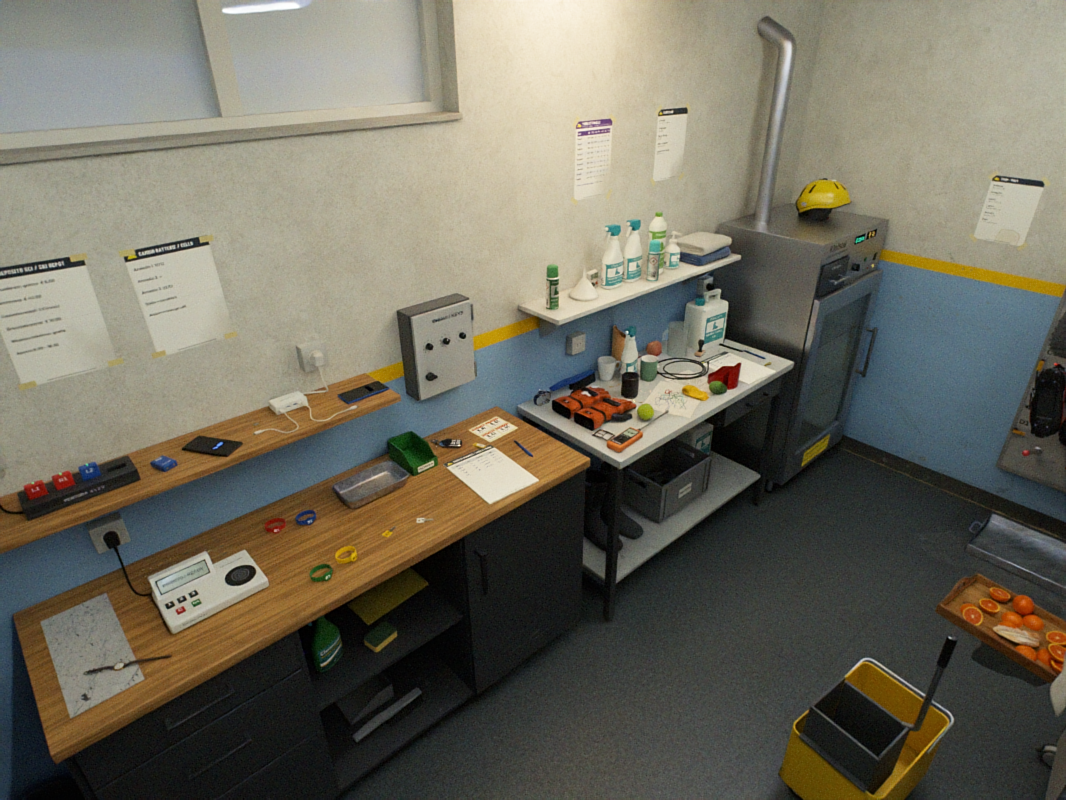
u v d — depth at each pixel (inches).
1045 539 131.37
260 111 74.05
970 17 116.53
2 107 59.54
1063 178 114.33
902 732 76.32
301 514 84.41
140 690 62.01
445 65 84.67
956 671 105.64
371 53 80.10
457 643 96.46
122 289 66.85
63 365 65.67
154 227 66.83
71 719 59.42
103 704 60.74
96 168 61.89
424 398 94.03
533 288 105.93
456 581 89.34
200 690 64.97
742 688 103.28
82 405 68.12
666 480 133.57
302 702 74.78
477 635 92.85
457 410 104.11
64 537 71.45
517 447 98.37
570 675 105.72
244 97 72.46
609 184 109.23
